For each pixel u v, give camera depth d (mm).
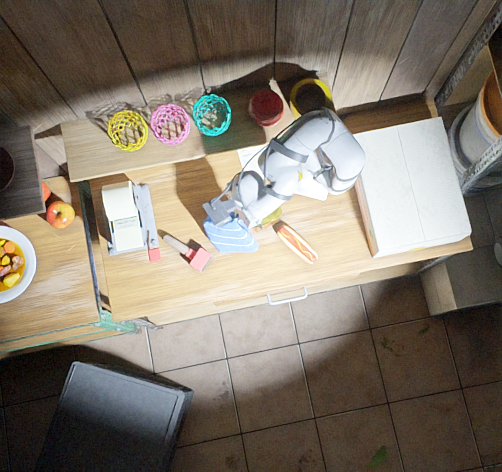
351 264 2158
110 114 1859
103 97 1753
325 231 2177
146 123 1854
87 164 1834
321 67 1844
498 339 2907
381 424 2845
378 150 2081
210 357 2894
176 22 1466
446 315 2925
